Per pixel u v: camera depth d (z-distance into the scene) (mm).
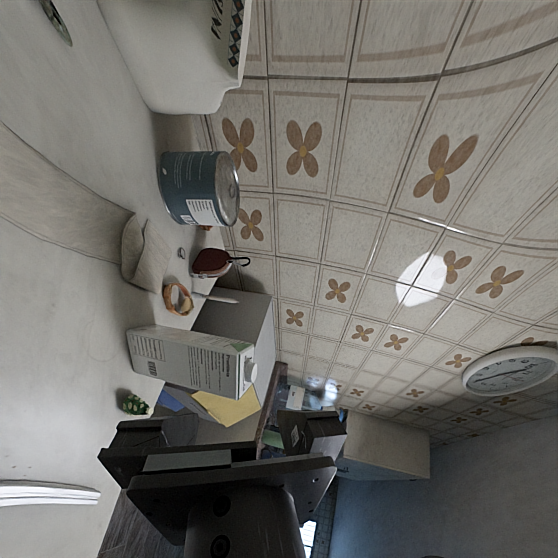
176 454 81
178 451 82
